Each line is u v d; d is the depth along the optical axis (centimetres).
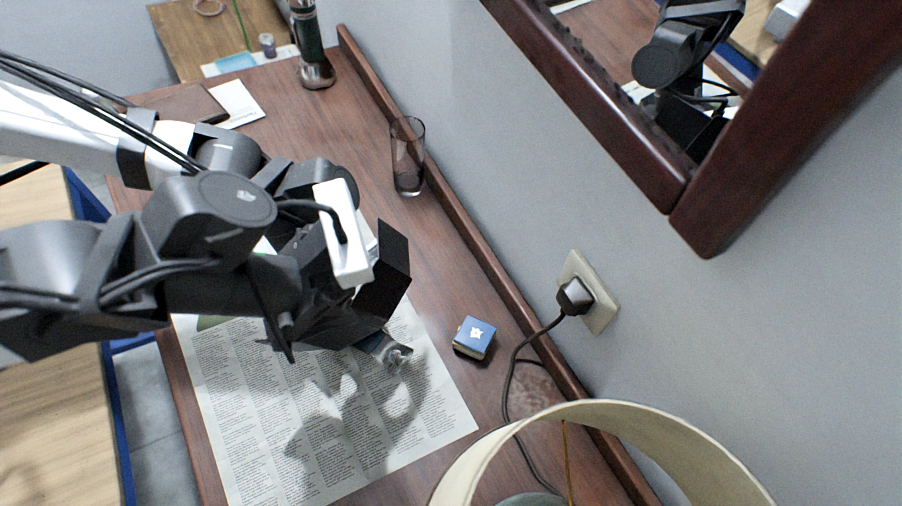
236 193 40.1
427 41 78.0
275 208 41.5
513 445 73.2
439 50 75.5
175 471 143.7
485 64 65.3
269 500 68.5
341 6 109.0
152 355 158.5
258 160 60.7
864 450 39.7
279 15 159.5
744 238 40.7
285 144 97.2
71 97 51.3
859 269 34.2
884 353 35.2
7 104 52.0
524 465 72.0
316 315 49.9
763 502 38.0
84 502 69.9
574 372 77.5
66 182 94.3
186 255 39.4
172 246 38.0
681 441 43.2
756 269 40.9
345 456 71.4
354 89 104.9
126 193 90.2
